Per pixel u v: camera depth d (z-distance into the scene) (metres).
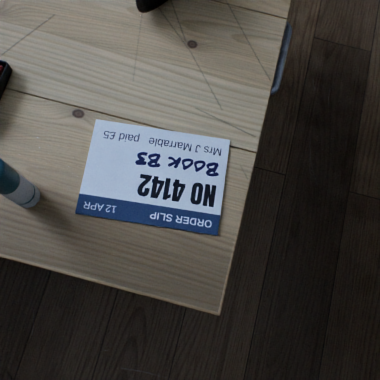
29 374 1.075
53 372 1.078
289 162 1.250
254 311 1.137
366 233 1.205
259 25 0.498
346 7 1.398
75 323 1.111
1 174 0.341
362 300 1.156
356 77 1.332
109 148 0.449
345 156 1.262
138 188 0.440
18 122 0.455
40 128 0.454
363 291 1.162
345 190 1.235
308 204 1.220
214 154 0.453
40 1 0.494
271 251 1.180
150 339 1.108
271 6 0.505
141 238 0.428
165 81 0.474
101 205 0.433
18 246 0.421
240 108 0.469
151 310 1.127
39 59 0.475
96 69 0.474
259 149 1.257
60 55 0.477
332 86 1.320
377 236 1.204
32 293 1.126
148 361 1.094
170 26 0.492
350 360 1.115
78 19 0.490
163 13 0.497
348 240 1.197
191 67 0.480
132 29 0.489
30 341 1.095
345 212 1.218
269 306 1.142
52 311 1.116
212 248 0.429
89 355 1.092
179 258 0.425
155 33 0.489
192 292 0.417
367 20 1.388
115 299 1.130
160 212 0.434
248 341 1.117
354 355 1.119
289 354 1.113
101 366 1.087
